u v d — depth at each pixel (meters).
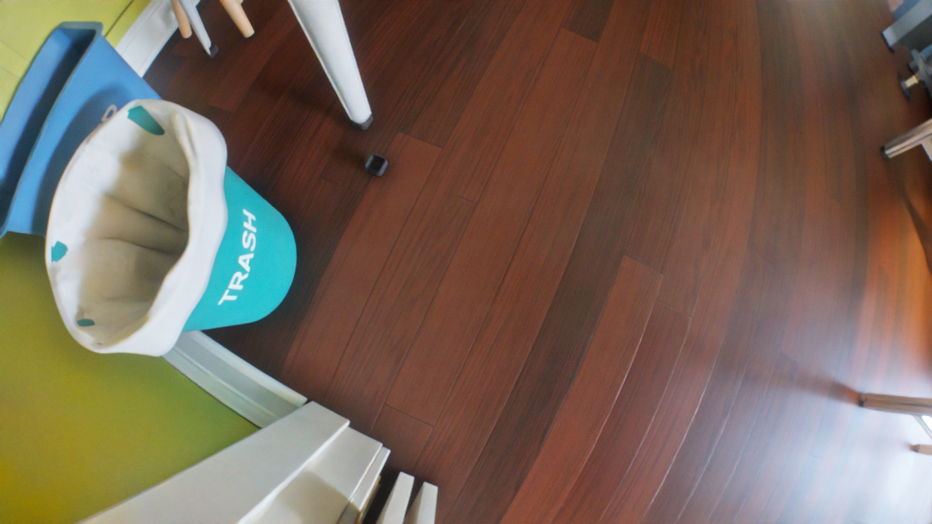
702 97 0.616
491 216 0.581
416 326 0.558
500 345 0.554
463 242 0.575
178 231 0.484
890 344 0.534
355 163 0.594
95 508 0.142
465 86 0.613
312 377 0.548
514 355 0.552
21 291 0.276
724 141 0.602
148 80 0.635
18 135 0.338
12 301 0.244
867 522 0.449
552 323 0.558
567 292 0.564
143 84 0.444
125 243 0.384
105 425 0.230
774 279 0.564
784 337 0.548
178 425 0.317
